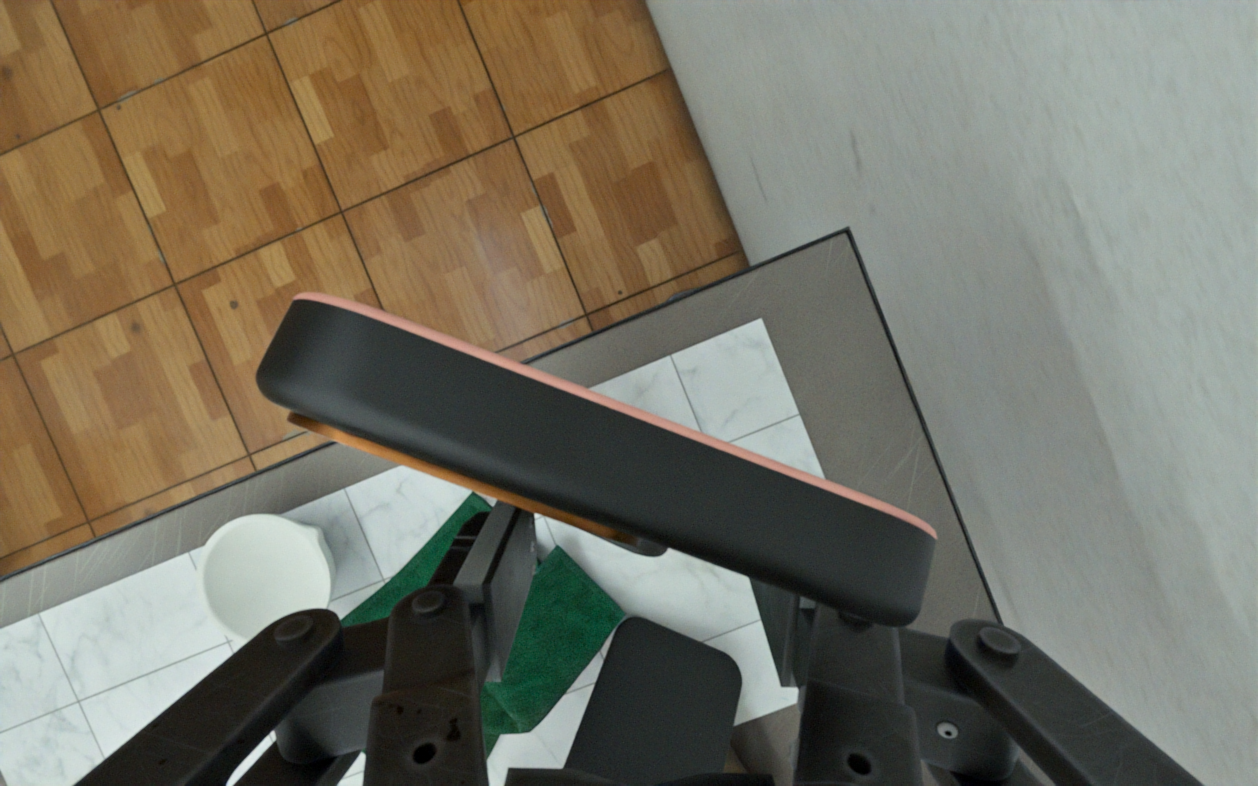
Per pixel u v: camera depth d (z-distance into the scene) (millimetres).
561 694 298
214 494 325
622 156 1239
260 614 308
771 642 105
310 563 316
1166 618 445
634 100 1232
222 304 1284
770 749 322
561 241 1253
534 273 1258
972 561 313
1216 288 311
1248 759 421
